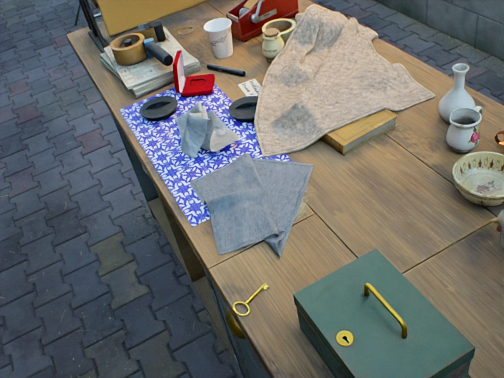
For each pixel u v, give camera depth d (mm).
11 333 2061
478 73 2847
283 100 1297
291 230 978
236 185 1083
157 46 1457
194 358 1847
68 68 3724
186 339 1911
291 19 1633
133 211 2474
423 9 3300
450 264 864
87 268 2252
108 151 2878
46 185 2737
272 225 973
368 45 1401
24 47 4118
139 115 1360
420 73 1294
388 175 1044
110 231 2400
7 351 2000
